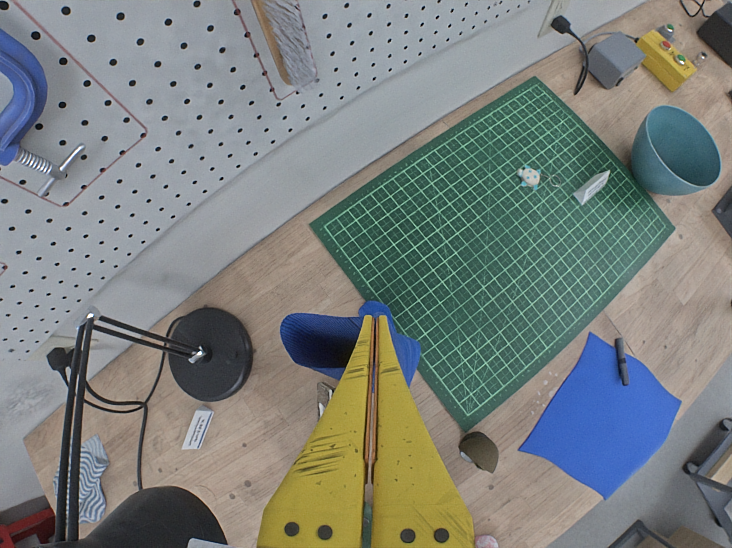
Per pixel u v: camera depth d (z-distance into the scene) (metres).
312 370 0.583
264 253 0.633
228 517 0.536
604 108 0.649
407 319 0.586
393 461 0.106
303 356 0.219
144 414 0.577
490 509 0.509
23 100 0.161
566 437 0.523
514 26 0.520
